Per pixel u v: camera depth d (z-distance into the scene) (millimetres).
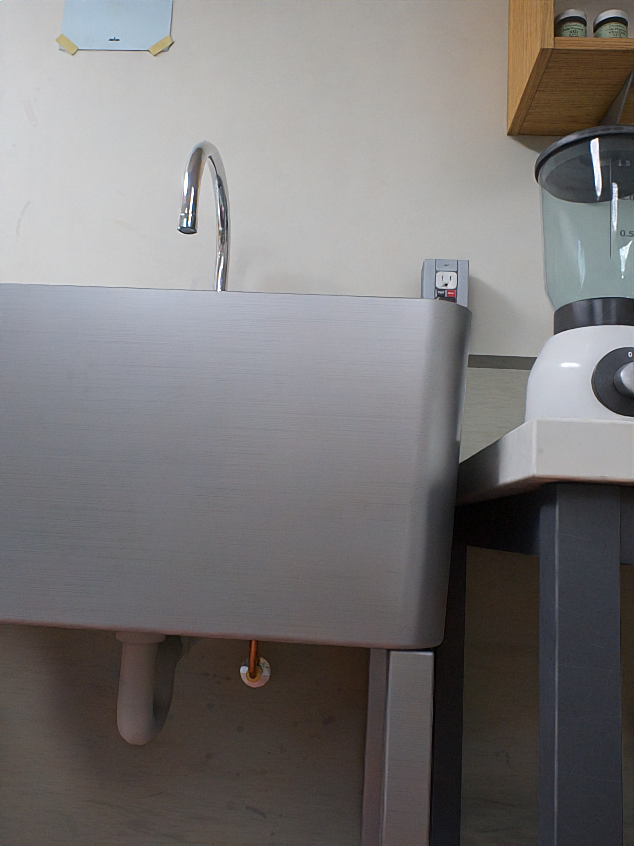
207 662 1071
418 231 1161
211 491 515
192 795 1042
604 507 434
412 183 1175
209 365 524
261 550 508
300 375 520
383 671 990
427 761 497
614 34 973
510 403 1109
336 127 1198
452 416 523
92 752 1059
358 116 1199
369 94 1204
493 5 1219
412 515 506
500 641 1054
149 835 1037
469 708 1042
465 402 1113
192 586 508
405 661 508
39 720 1070
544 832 428
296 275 1160
